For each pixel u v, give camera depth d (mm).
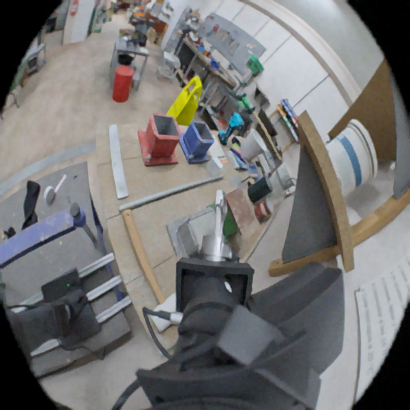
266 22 1225
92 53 1202
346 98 810
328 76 943
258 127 2196
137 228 376
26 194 144
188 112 1048
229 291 125
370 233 109
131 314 644
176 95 2366
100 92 1216
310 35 725
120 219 348
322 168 133
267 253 495
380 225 84
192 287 158
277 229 659
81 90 985
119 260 309
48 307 82
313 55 972
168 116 478
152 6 2755
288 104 1663
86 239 322
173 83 2508
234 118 777
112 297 321
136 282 319
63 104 759
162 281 368
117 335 278
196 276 159
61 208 275
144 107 1684
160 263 386
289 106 1663
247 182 936
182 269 155
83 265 289
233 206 513
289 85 1545
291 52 1244
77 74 933
